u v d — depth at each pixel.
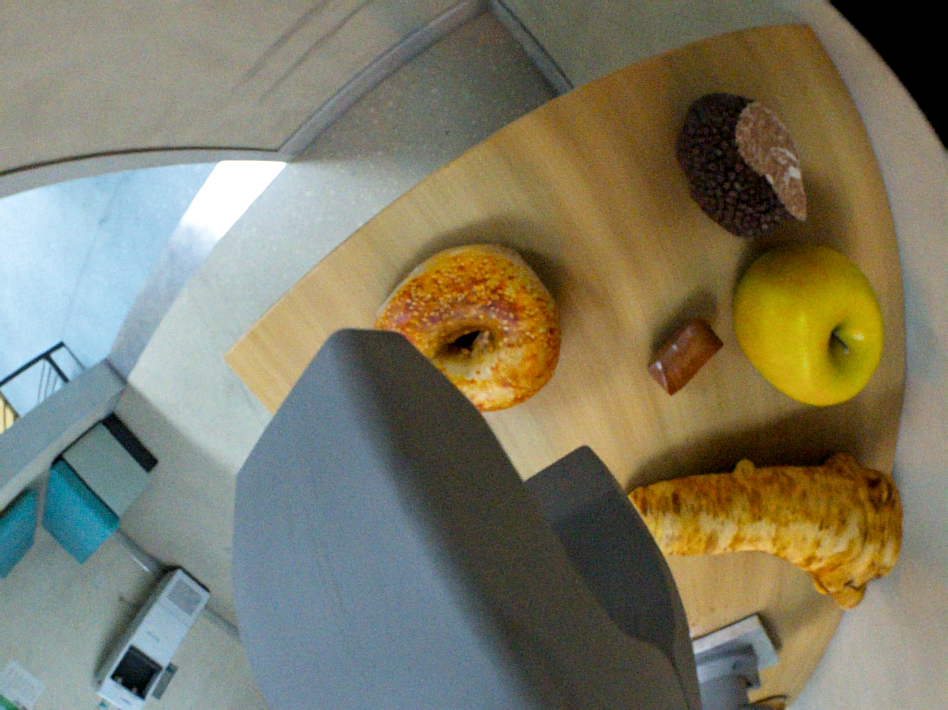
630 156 0.115
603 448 0.218
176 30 0.197
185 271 1.008
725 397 0.168
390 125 0.636
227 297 1.037
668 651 0.067
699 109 0.074
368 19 0.342
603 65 0.282
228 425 1.393
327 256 0.193
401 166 0.697
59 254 1.059
